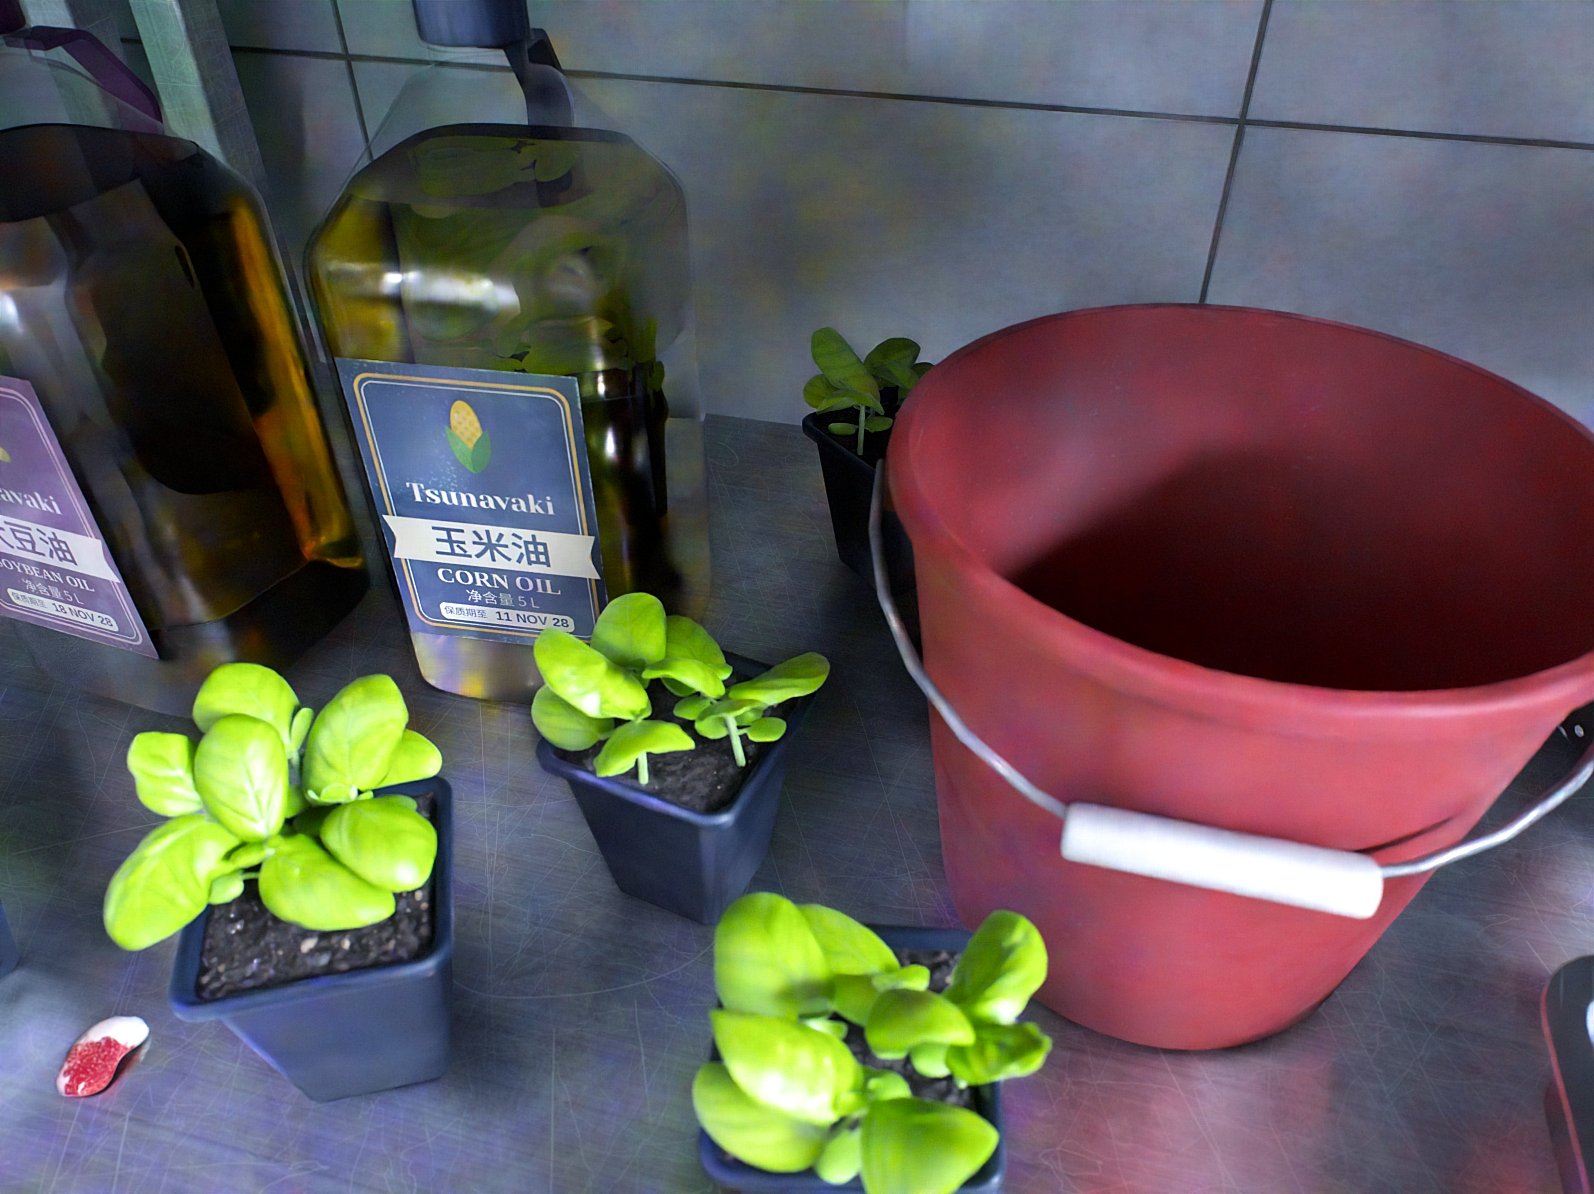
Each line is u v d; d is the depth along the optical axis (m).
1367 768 0.321
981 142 0.733
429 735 0.599
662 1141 0.433
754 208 0.799
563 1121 0.439
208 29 0.763
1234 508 0.524
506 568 0.541
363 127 0.839
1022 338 0.471
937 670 0.414
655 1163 0.426
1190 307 0.484
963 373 0.454
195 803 0.393
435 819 0.438
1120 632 0.568
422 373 0.482
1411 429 0.466
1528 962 0.493
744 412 0.902
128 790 0.569
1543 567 0.417
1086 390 0.499
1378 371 0.468
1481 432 0.443
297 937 0.395
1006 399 0.480
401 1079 0.445
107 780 0.575
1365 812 0.338
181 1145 0.432
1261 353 0.488
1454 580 0.461
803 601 0.685
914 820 0.554
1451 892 0.521
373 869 0.372
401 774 0.418
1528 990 0.482
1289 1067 0.456
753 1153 0.310
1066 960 0.439
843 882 0.526
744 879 0.514
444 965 0.429
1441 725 0.299
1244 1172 0.424
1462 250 0.699
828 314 0.833
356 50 0.803
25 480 0.511
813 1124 0.314
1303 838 0.347
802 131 0.758
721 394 0.898
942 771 0.456
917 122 0.736
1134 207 0.733
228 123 0.793
